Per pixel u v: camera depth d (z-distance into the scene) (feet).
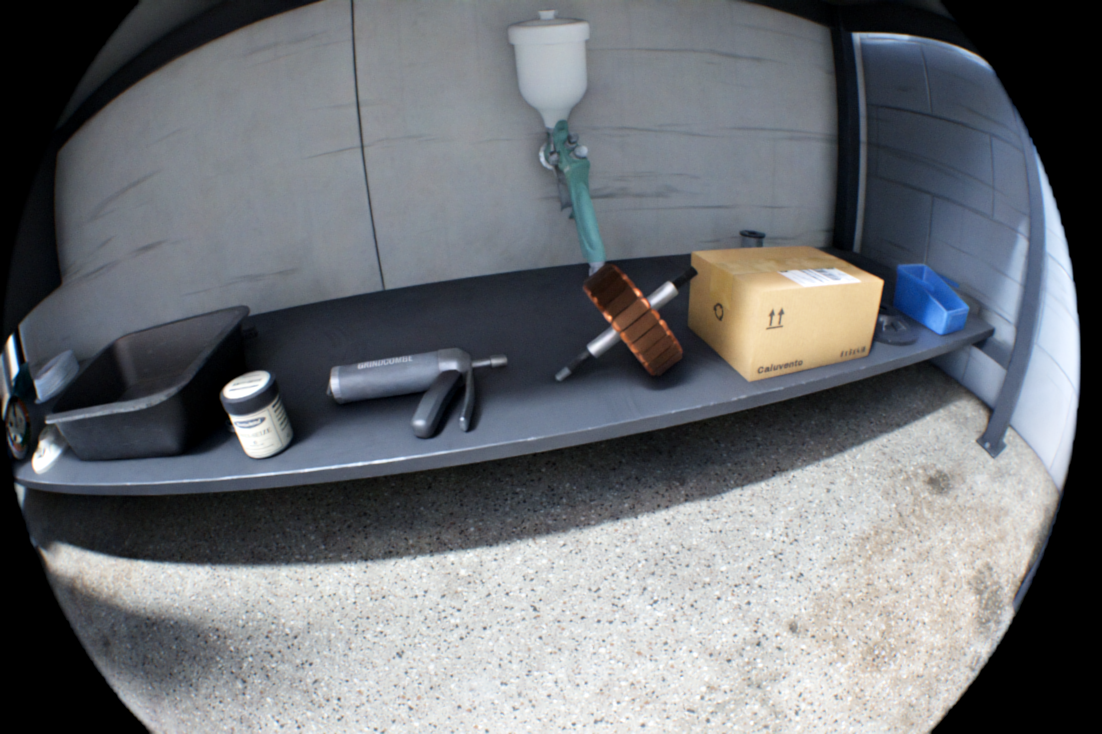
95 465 1.230
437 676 1.301
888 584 1.339
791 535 1.708
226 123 2.144
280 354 2.048
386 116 2.402
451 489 2.171
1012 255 1.727
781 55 2.578
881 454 2.039
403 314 2.364
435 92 2.396
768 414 2.500
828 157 3.022
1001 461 1.677
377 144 2.469
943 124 2.043
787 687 1.098
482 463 2.335
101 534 1.642
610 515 1.960
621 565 1.710
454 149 2.583
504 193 2.769
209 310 2.654
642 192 2.927
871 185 3.123
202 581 1.557
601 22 2.347
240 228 2.480
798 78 2.679
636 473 2.188
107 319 2.419
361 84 2.273
